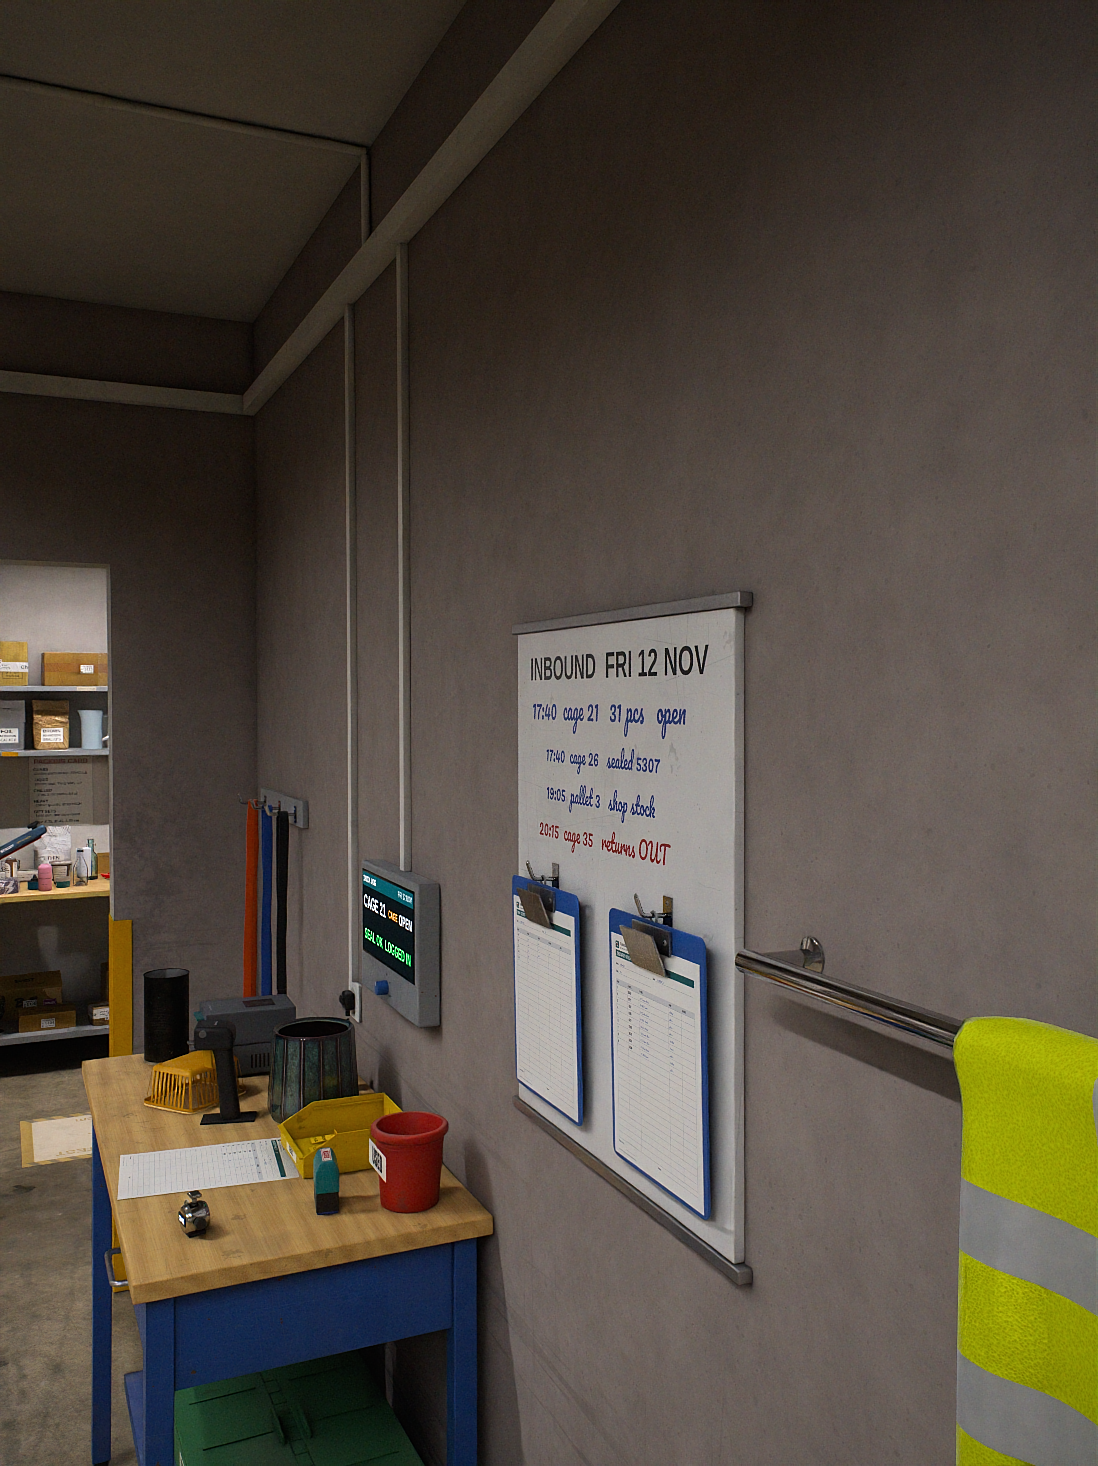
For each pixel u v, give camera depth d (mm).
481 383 2019
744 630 1313
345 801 2851
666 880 1447
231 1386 2338
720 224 1351
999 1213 861
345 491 2817
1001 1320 856
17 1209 4300
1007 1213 855
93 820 6498
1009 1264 853
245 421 3786
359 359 2693
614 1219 1613
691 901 1395
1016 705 966
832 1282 1191
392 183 2452
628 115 1543
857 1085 1151
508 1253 1954
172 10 2092
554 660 1731
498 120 1869
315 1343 1916
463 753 2119
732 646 1311
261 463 3703
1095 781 898
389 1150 2006
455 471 2139
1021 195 958
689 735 1395
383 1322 1959
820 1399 1212
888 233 1099
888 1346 1118
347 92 2362
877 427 1114
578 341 1682
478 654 2047
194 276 3378
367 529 2654
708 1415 1405
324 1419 2230
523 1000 1801
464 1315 2006
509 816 1930
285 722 3441
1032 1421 843
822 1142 1202
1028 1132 844
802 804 1223
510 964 1933
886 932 1110
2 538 3521
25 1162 4728
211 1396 2300
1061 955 929
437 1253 1993
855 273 1141
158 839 3709
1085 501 904
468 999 2110
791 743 1239
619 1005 1517
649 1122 1455
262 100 2395
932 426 1049
